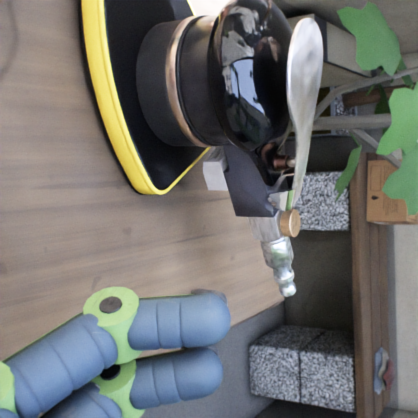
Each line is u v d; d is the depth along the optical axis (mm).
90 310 150
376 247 1993
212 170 303
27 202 236
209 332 148
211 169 303
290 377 2028
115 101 260
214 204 358
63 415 147
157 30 273
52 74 247
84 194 263
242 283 389
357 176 1827
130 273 290
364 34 783
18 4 232
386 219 1860
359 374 1884
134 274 293
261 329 2203
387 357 2015
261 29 247
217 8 361
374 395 1977
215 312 148
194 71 253
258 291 408
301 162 283
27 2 236
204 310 148
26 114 235
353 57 1576
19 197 232
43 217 243
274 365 2057
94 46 255
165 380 153
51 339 142
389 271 2143
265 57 247
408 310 2120
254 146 260
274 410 2212
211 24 256
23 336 234
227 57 238
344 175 1050
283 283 330
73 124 257
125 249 287
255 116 249
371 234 1943
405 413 2130
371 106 2120
